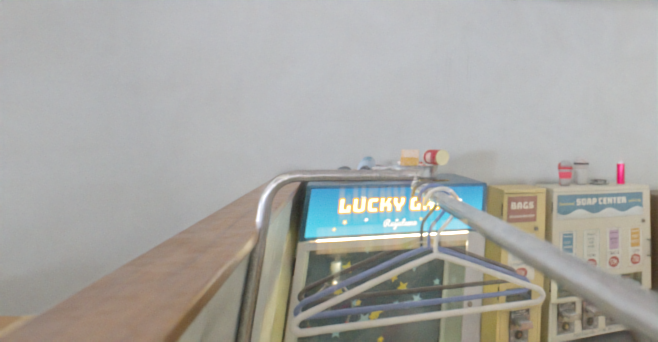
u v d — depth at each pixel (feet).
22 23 6.242
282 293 5.839
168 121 6.750
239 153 7.064
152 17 6.916
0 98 5.991
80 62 6.439
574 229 8.345
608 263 8.510
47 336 1.211
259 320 3.788
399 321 2.367
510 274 2.896
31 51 6.228
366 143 7.920
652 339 0.793
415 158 6.792
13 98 6.051
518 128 9.247
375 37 8.351
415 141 8.297
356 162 7.787
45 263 5.869
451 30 9.032
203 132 6.913
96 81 6.476
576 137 9.797
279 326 6.067
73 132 6.258
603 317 8.313
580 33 10.378
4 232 5.747
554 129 9.603
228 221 3.007
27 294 5.725
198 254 2.142
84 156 6.259
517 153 9.129
